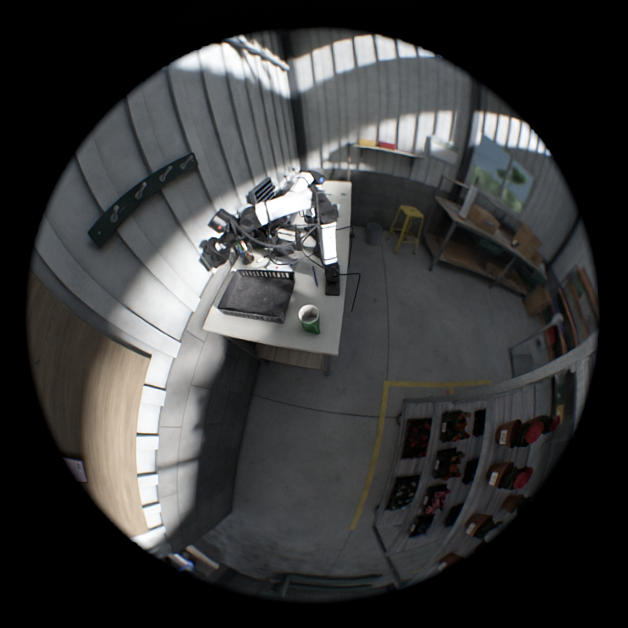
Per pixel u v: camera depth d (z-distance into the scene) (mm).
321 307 750
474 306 1635
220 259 517
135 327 377
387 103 661
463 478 376
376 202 2058
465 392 489
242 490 912
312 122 1133
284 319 726
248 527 627
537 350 994
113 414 204
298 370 1515
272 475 1022
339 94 688
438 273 1944
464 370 1285
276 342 687
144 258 379
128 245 293
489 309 1577
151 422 400
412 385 1327
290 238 1020
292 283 825
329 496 885
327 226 514
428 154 1094
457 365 1330
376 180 1739
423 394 1266
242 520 680
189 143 323
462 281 1851
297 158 1563
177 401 575
